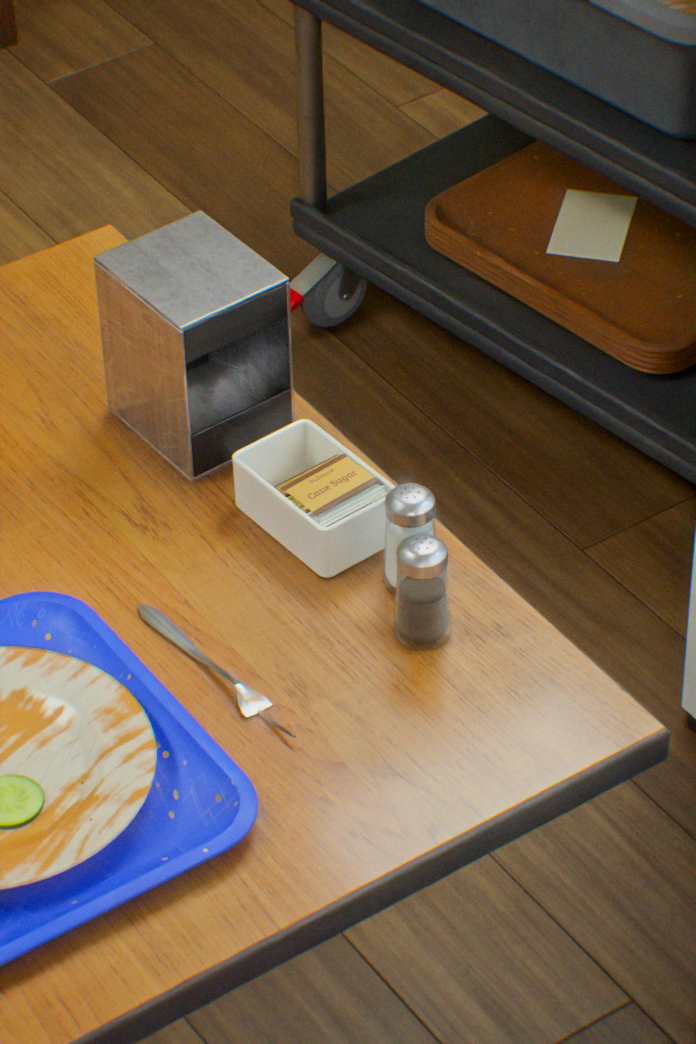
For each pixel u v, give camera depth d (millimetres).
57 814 1917
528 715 1995
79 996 1812
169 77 4022
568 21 3010
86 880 1883
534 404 3445
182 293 2129
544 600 3178
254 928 1852
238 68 4036
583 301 3293
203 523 2158
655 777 2968
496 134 3621
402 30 3148
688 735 3014
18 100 3983
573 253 3360
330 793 1942
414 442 3394
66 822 1902
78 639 2050
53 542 2145
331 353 3529
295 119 3933
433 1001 2749
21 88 4006
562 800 1952
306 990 2762
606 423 3197
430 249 3434
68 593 2101
